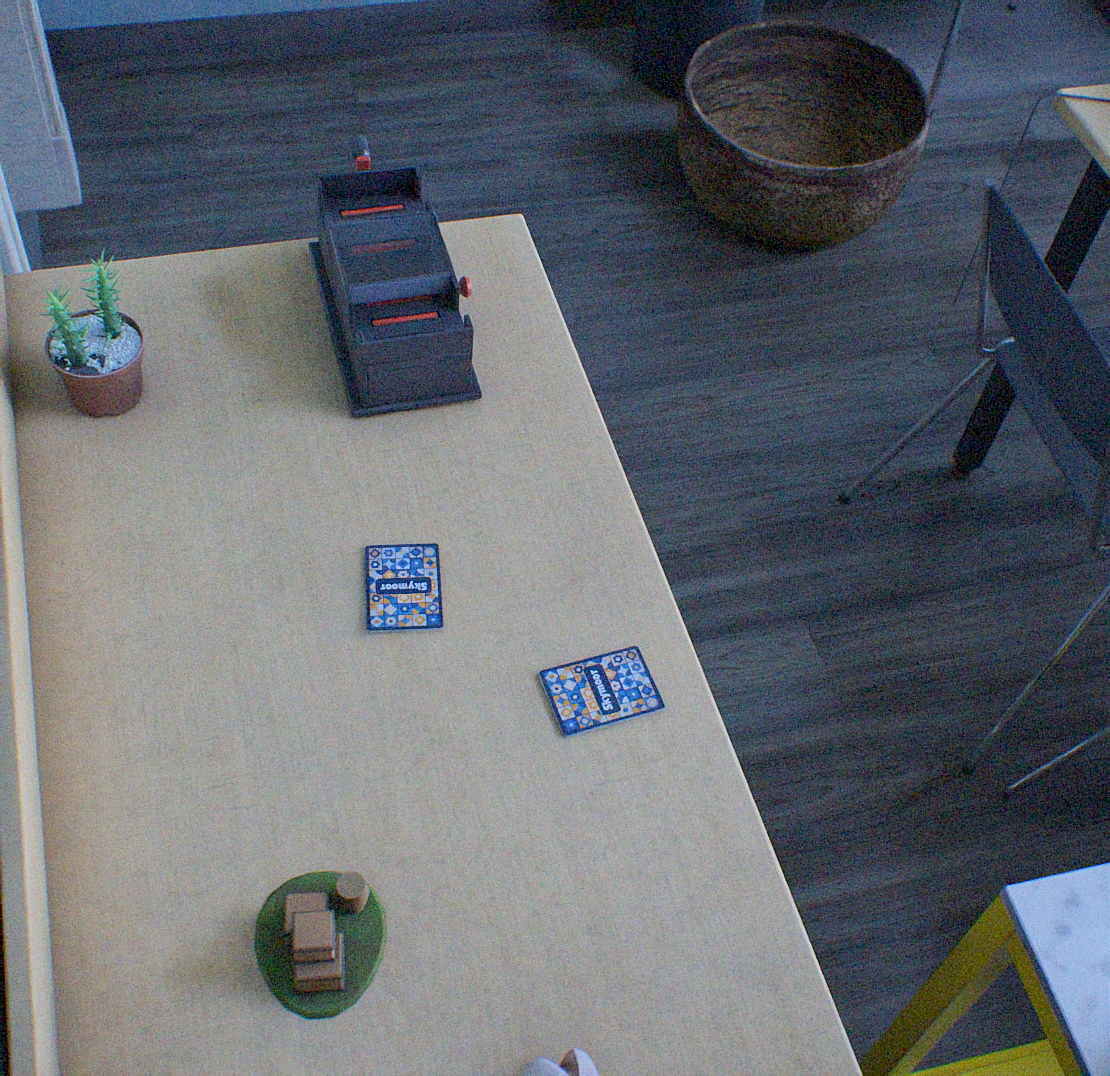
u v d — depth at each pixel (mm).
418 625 1159
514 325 1390
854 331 2745
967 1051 1899
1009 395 2378
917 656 2287
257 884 1016
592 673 1147
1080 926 1216
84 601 1148
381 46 3173
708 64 2924
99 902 997
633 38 3285
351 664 1135
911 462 2547
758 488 2476
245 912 1002
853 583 2367
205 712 1097
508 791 1079
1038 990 1205
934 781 2148
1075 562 2439
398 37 3174
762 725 2181
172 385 1300
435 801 1069
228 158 2888
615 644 1171
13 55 2475
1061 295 1674
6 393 1235
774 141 3084
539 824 1065
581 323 2688
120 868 1013
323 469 1256
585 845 1058
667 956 1011
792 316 2755
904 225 2958
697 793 1093
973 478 2537
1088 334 1636
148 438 1259
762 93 3058
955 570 2404
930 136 3159
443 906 1018
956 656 2295
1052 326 1733
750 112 3072
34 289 1359
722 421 2566
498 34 3237
